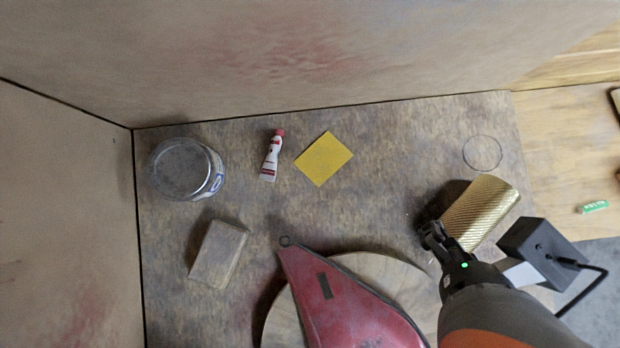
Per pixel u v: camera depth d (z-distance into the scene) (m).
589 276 1.307
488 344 0.205
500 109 0.525
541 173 0.562
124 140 0.502
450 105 0.527
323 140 0.518
